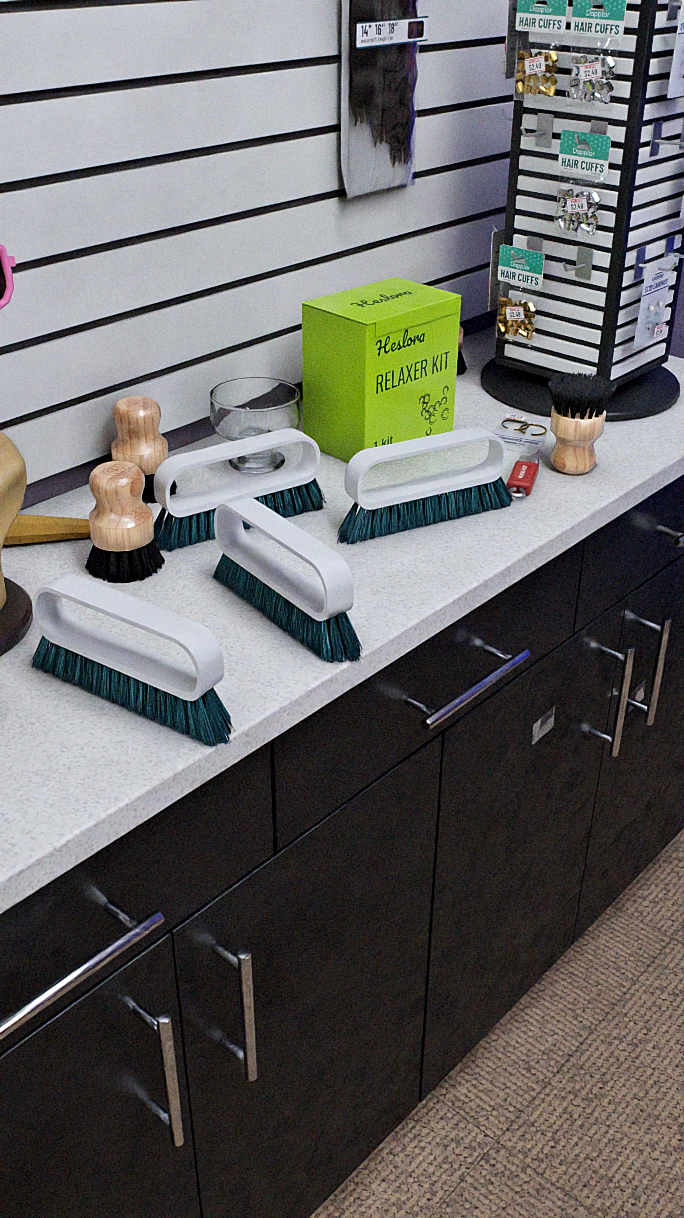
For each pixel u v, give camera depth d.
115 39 1.119
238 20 1.221
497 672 1.178
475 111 1.569
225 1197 1.230
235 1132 1.195
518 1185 1.552
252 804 1.008
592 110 1.339
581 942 1.920
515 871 1.511
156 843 0.927
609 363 1.462
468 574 1.147
